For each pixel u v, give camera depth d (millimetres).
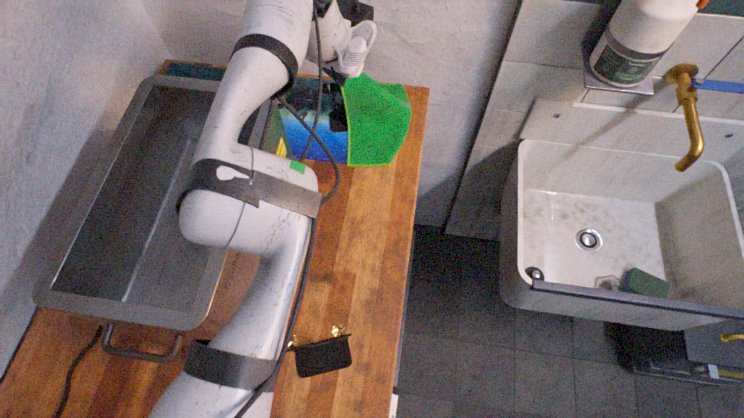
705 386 1445
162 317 465
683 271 1123
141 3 943
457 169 1341
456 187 1437
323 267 777
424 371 1477
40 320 740
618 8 705
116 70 903
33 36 702
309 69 1057
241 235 346
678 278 1135
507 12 839
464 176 1317
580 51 851
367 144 893
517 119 1054
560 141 1080
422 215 1668
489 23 866
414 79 1031
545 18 799
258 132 575
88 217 525
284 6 428
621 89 776
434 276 1629
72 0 766
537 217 1224
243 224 341
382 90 844
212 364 321
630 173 1141
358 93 832
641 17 661
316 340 720
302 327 730
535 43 851
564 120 1011
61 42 756
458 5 843
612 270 1151
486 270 1638
